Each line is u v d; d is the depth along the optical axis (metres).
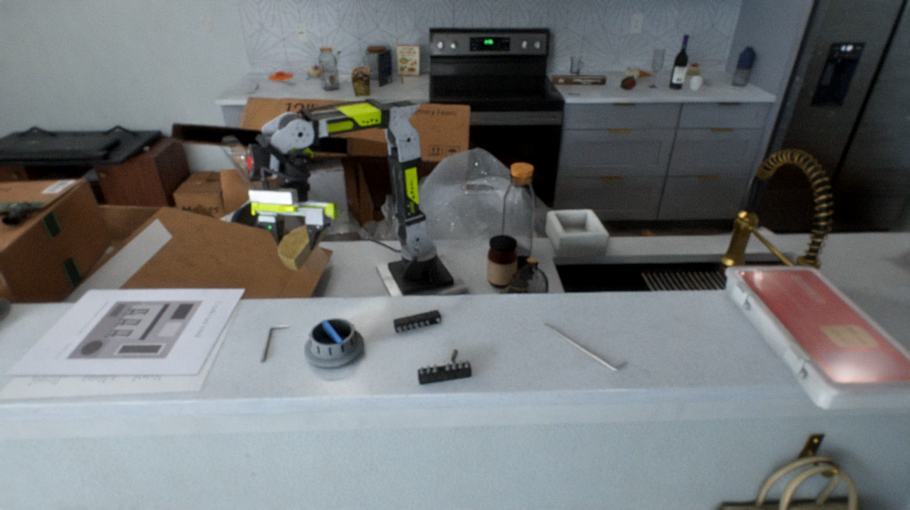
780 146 3.112
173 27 3.337
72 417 0.751
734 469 0.933
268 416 0.795
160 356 0.817
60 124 3.621
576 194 3.362
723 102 3.080
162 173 3.422
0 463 0.850
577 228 1.659
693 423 0.867
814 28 2.818
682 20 3.432
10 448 0.833
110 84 3.499
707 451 0.905
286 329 0.877
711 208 3.453
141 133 3.575
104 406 0.742
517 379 0.783
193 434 0.833
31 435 0.796
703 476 0.940
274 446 0.855
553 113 3.038
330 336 0.815
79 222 1.174
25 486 0.881
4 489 0.883
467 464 0.897
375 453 0.873
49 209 1.082
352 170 2.554
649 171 3.293
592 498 0.961
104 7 3.263
